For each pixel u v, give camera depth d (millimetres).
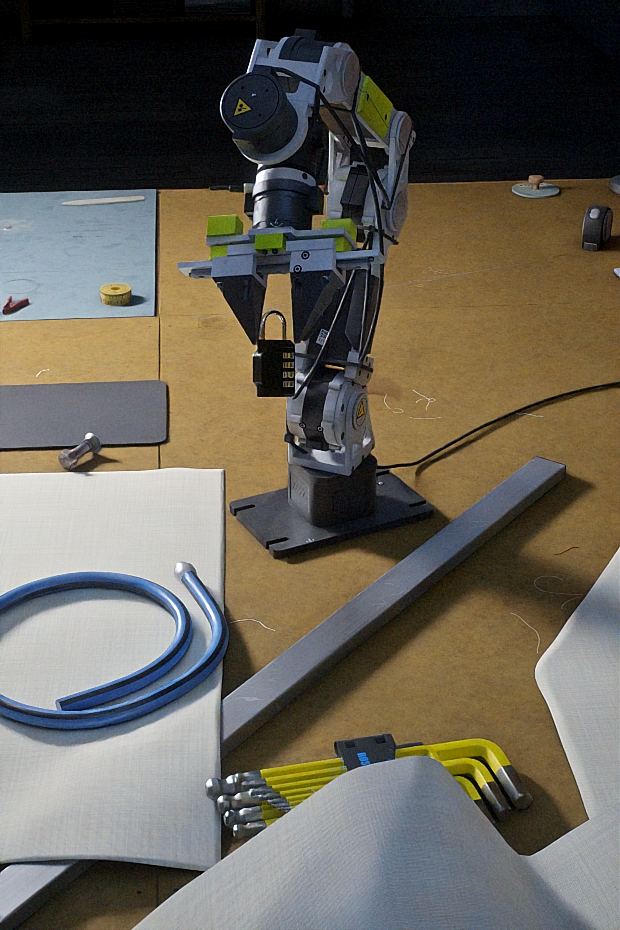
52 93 6777
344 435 1712
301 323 1450
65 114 6469
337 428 1692
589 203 2830
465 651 1563
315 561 1717
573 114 6463
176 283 2473
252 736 1440
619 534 1769
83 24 8031
